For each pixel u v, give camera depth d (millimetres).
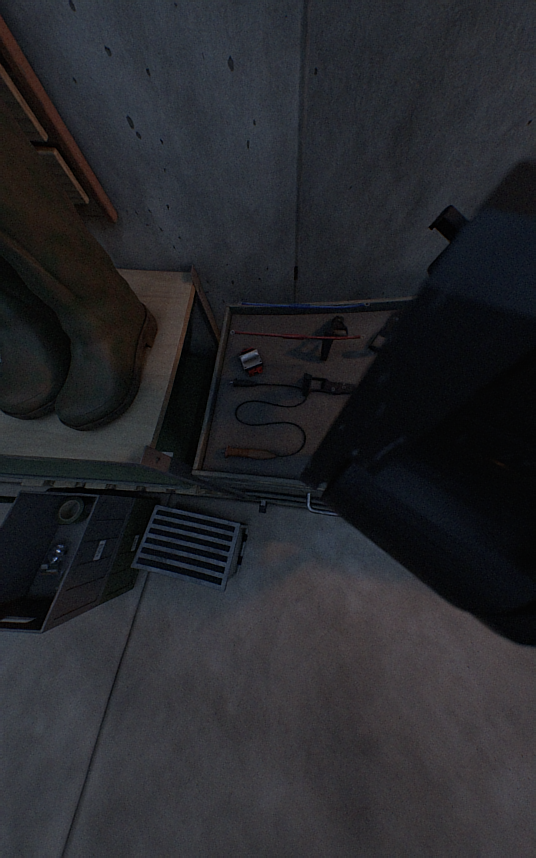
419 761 956
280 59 344
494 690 992
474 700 988
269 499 1086
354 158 407
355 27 324
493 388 70
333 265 543
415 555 92
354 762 968
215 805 976
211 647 1107
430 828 914
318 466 101
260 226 493
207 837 958
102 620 1192
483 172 416
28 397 453
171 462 518
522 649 1020
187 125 399
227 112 383
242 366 558
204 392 786
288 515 1243
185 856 953
